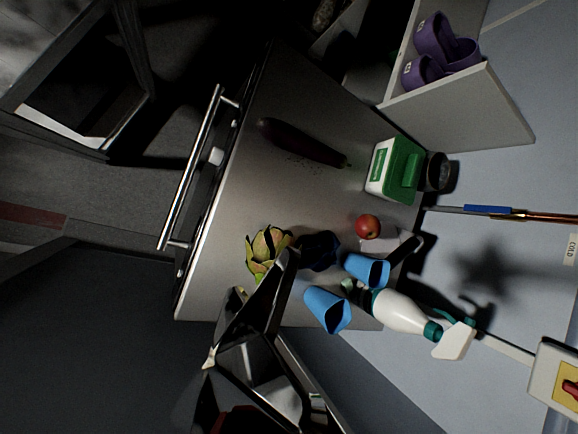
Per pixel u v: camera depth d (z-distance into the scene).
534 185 0.539
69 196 0.953
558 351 0.392
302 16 1.232
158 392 0.399
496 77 0.432
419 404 0.597
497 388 0.488
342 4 1.296
